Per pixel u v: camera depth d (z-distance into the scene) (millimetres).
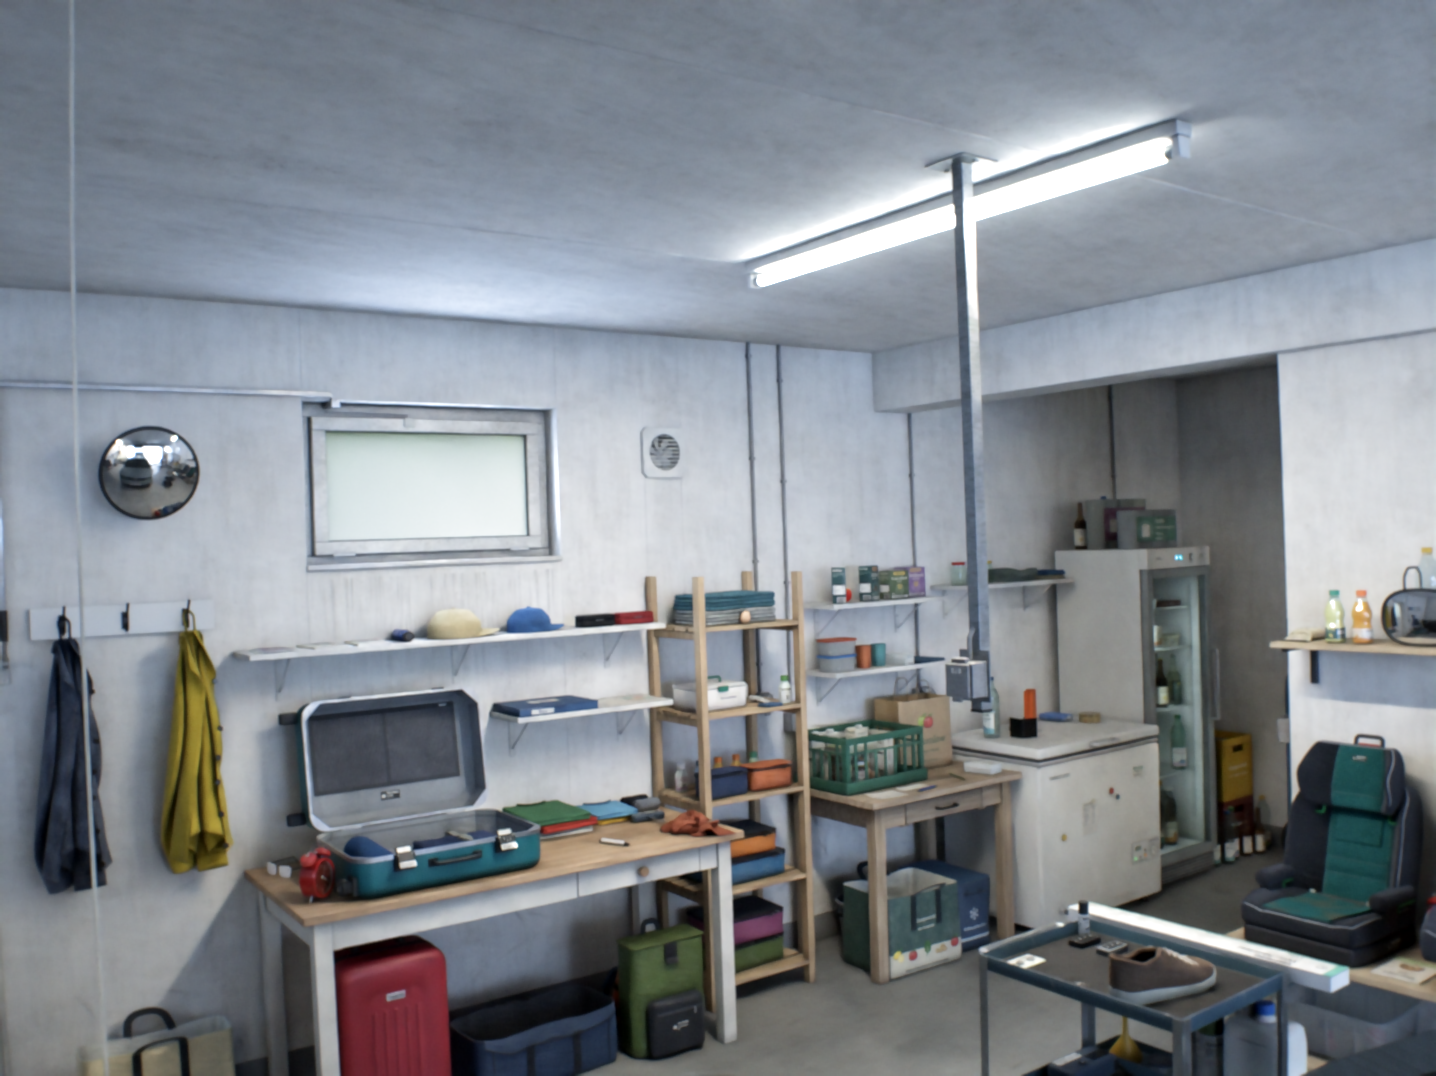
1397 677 3835
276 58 2061
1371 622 3902
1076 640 6304
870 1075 4067
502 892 3889
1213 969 2588
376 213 3059
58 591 3737
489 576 4592
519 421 4779
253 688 4079
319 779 4126
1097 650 6197
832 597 5347
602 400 4893
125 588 3852
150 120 2322
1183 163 2850
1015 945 2851
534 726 4687
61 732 3605
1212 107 2463
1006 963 2718
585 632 4581
